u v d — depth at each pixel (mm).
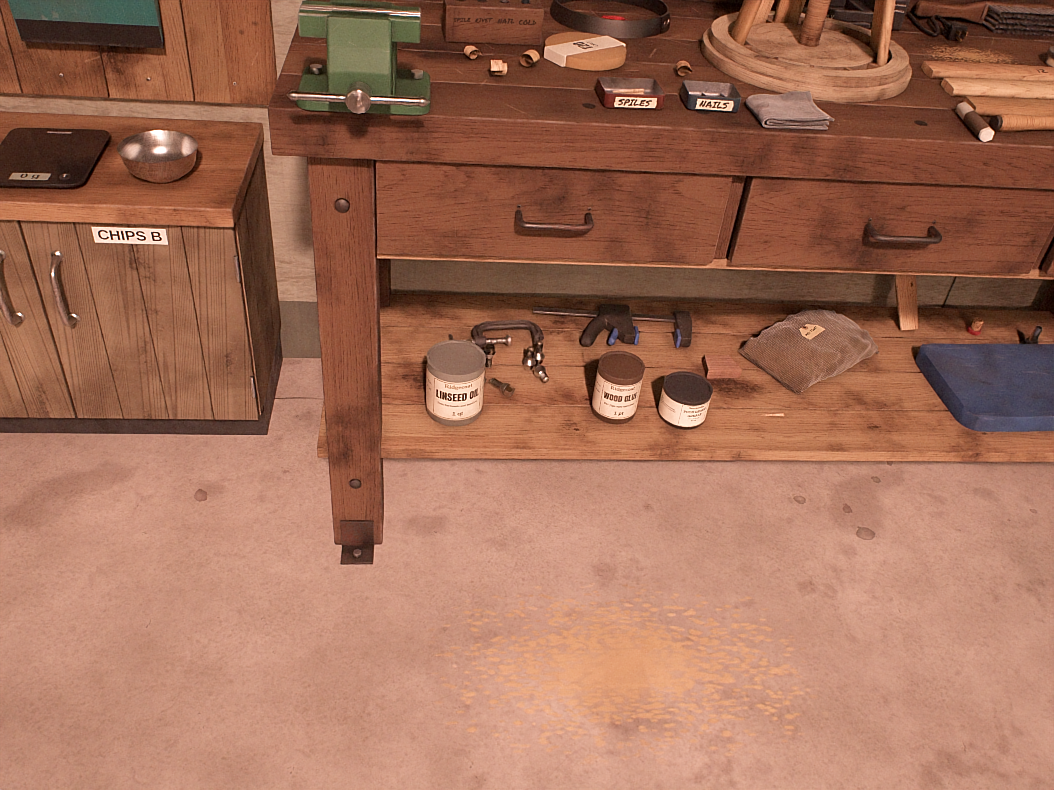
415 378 1759
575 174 1261
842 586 1751
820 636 1654
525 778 1399
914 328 2029
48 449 1858
